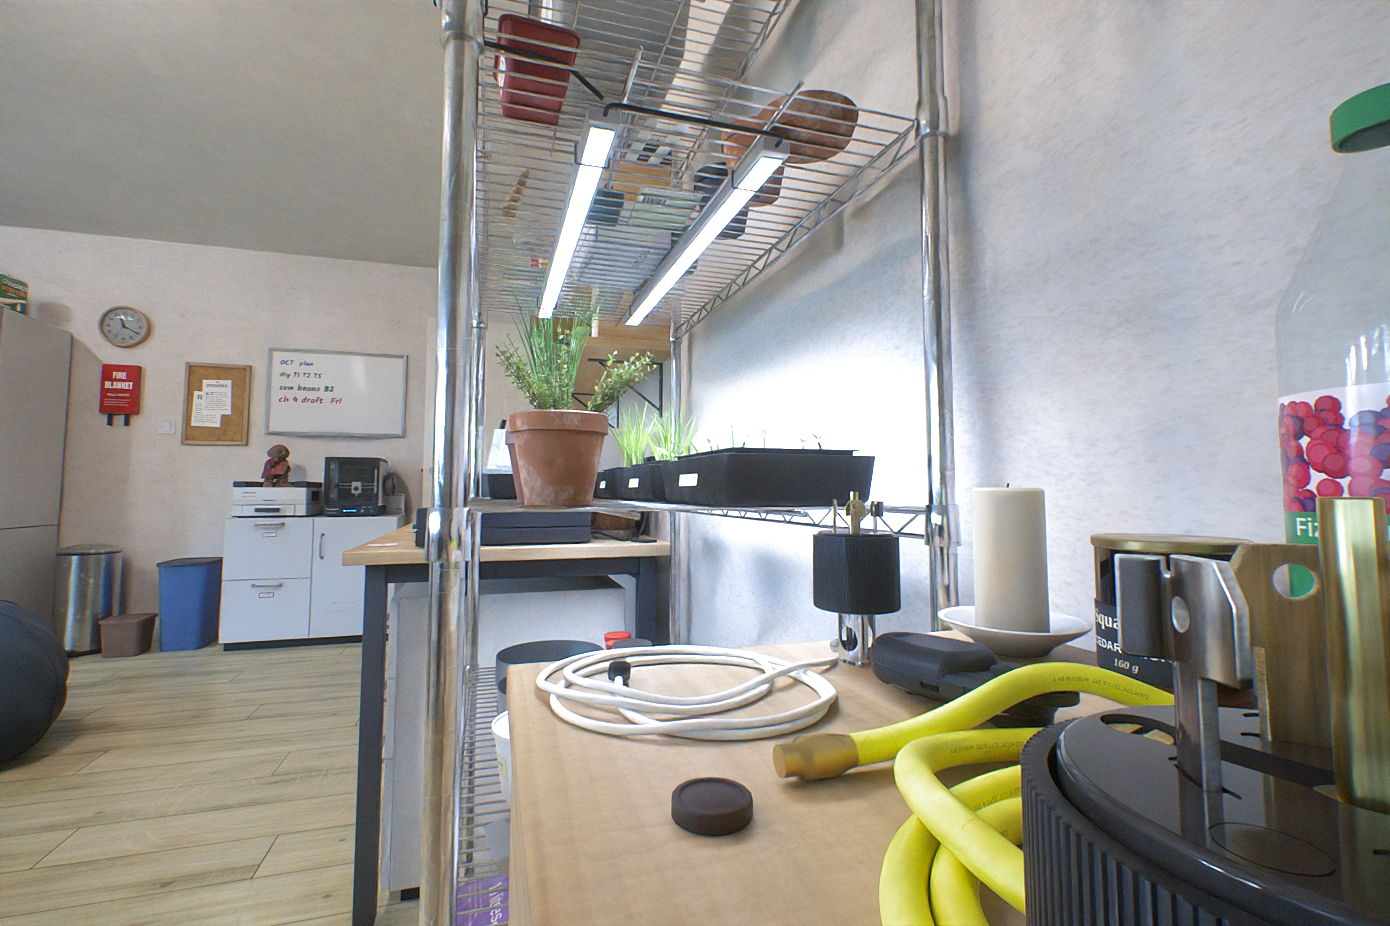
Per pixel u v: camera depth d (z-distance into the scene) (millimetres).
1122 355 460
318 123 2598
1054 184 519
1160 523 431
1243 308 386
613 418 2369
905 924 149
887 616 722
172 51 2173
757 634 1068
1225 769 63
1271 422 371
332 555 3577
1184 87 422
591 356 1621
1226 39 399
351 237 3769
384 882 1332
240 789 1849
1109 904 52
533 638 1452
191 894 1369
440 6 564
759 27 1118
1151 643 65
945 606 571
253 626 3441
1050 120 524
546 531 1451
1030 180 543
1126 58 462
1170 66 431
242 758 2063
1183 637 62
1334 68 347
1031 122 543
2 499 3149
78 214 3459
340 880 1419
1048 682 280
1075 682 282
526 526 1437
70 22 2039
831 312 857
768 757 271
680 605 1497
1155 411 436
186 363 3815
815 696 352
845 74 837
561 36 584
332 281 4105
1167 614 64
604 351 1563
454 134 468
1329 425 261
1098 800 58
